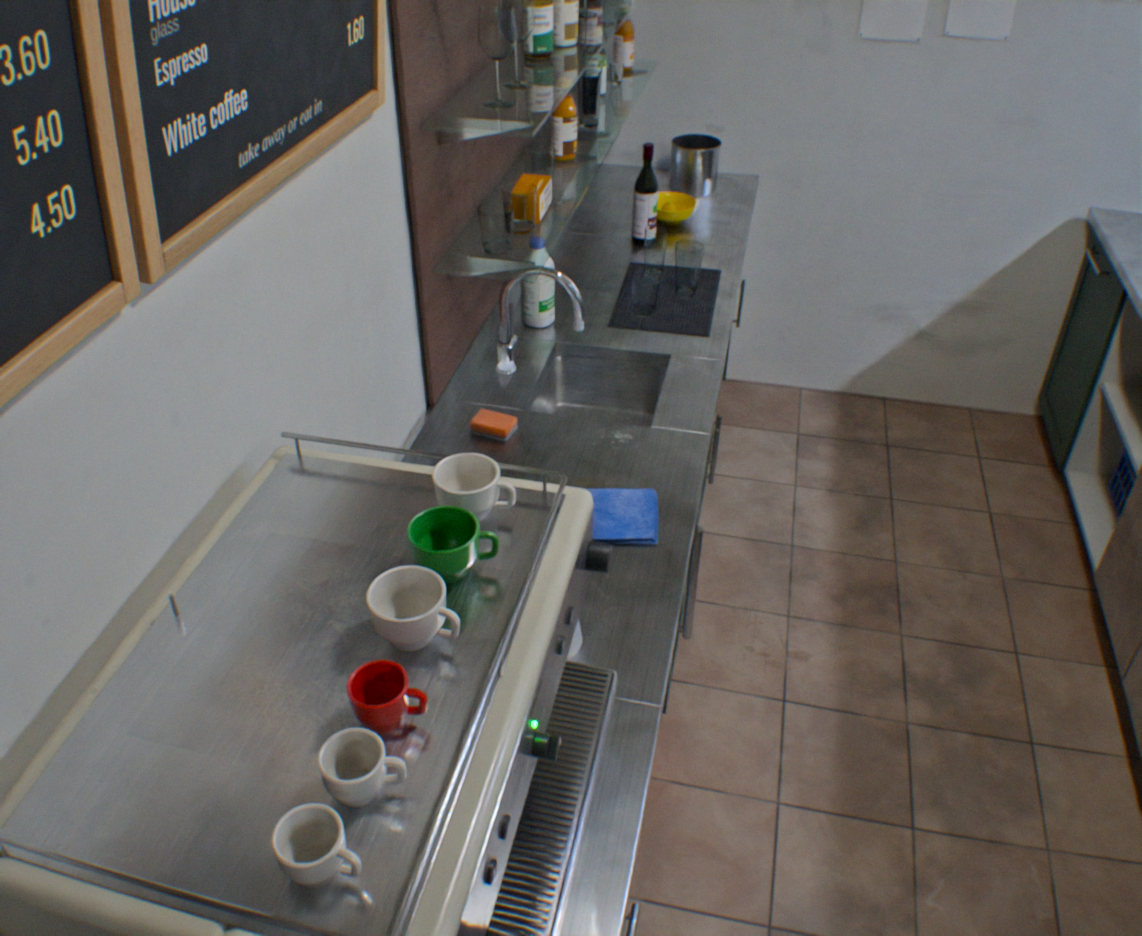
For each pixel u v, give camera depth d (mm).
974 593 3043
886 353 3858
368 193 1701
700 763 2537
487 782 927
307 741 962
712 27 3307
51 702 1047
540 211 2184
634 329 2607
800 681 2759
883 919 2183
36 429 973
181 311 1197
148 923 808
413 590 1091
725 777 2502
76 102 902
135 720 982
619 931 1275
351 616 1100
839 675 2777
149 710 992
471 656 1051
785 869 2292
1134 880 2230
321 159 1509
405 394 2020
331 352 1639
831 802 2440
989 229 3479
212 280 1256
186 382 1229
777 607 2996
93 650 1112
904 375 3896
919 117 3316
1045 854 2301
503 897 1193
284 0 1251
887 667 2800
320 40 1381
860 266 3676
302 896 829
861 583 3082
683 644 2873
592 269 2914
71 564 1055
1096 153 3234
